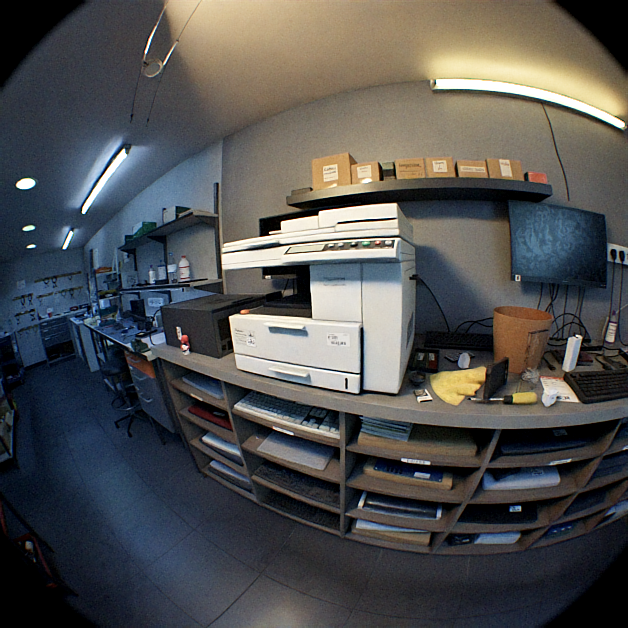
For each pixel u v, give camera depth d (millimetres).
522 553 414
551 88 389
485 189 648
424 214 926
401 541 703
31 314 2343
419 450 589
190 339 929
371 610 406
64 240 2439
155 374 1108
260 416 823
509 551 439
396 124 868
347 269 545
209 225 1472
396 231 478
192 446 1180
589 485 289
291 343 633
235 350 736
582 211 510
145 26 213
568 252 591
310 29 459
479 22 242
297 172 1132
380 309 531
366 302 541
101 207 1853
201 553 676
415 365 715
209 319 843
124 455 1255
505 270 818
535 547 373
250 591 509
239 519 948
